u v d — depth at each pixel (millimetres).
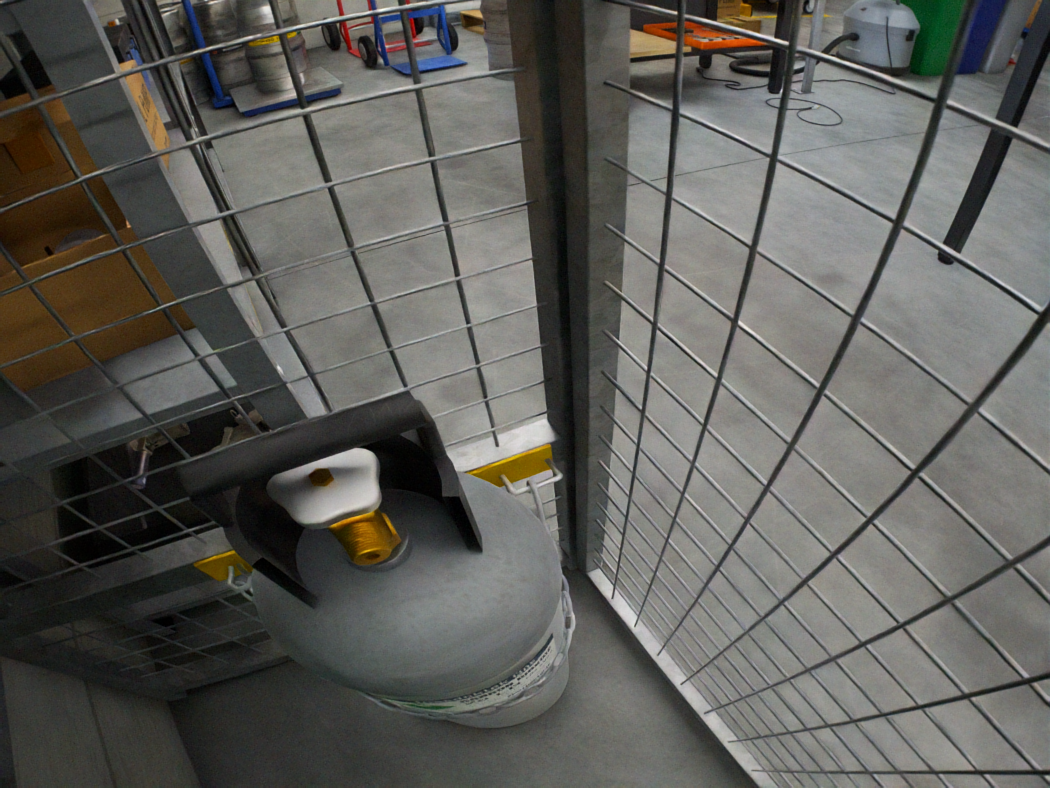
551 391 563
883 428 1106
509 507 436
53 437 513
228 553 526
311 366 1293
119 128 328
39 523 765
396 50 3006
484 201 1725
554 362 515
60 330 531
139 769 603
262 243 1647
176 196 393
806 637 842
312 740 760
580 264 396
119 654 759
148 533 760
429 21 3397
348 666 360
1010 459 1032
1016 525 934
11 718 473
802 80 2434
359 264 371
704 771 709
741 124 2072
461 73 2607
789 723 748
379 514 344
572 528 802
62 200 640
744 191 1718
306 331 1372
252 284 1338
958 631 815
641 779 708
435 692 381
